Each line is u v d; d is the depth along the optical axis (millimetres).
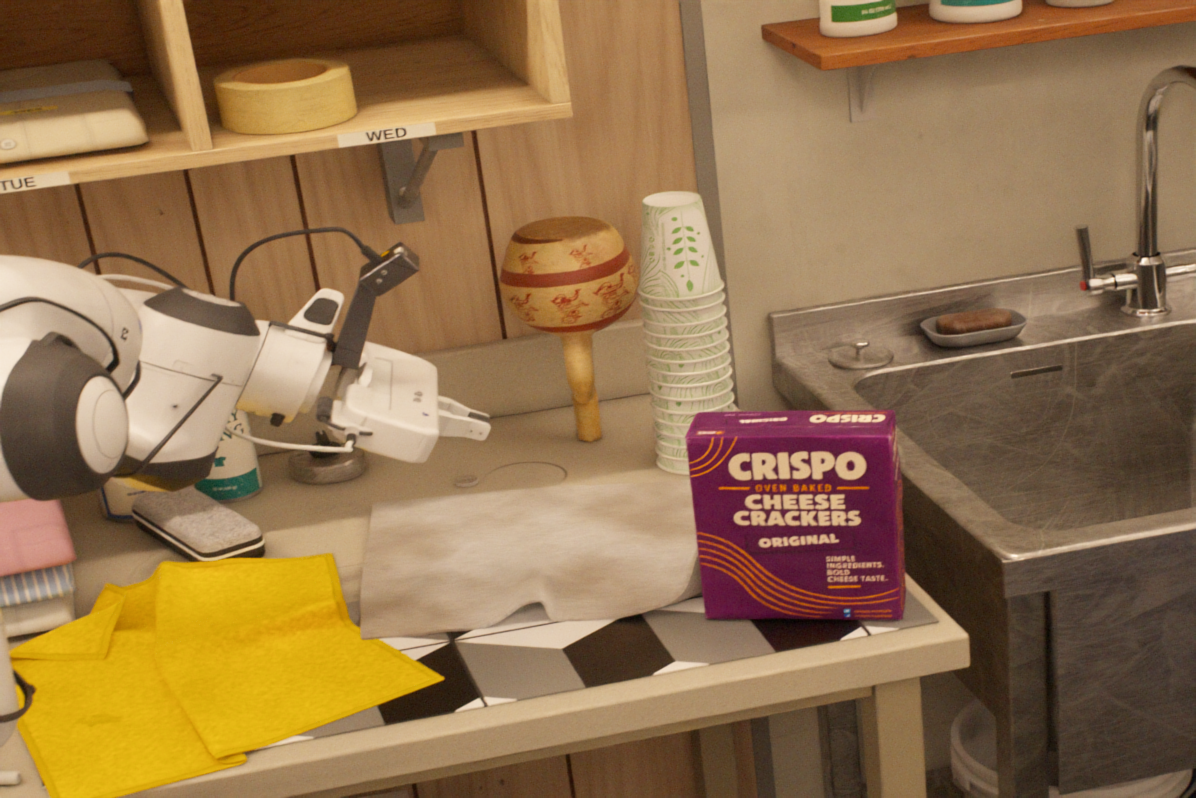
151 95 2080
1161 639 2062
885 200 2442
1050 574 1987
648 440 2328
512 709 1821
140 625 2012
